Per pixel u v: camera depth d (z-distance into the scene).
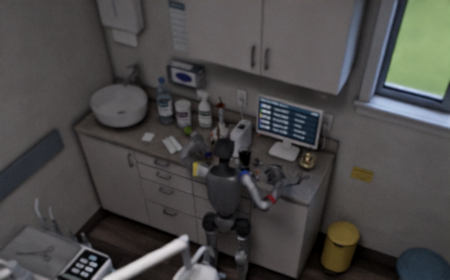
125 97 3.285
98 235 3.730
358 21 2.288
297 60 2.368
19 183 2.848
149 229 3.796
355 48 2.464
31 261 2.271
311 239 3.470
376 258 3.678
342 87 2.722
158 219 3.571
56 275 2.216
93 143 3.202
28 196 2.992
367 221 3.429
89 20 2.963
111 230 3.771
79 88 3.089
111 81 3.371
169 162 3.027
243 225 2.895
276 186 2.592
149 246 3.681
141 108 3.068
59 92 2.934
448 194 2.971
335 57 2.275
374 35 2.419
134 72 3.167
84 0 2.866
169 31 2.915
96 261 2.289
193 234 3.529
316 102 2.865
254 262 3.476
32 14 2.550
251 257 3.444
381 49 2.460
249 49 2.431
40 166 2.964
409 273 2.897
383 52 2.538
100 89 3.176
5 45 2.460
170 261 3.594
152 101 3.358
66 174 3.261
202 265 1.616
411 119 2.658
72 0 2.778
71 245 2.347
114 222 3.828
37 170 2.987
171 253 1.386
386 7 2.297
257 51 2.421
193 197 3.196
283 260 3.312
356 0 2.080
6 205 2.845
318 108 2.891
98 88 3.265
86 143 3.234
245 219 2.932
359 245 3.648
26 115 2.751
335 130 2.959
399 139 2.822
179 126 3.166
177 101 3.080
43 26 2.646
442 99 2.665
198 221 3.379
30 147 2.866
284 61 2.401
